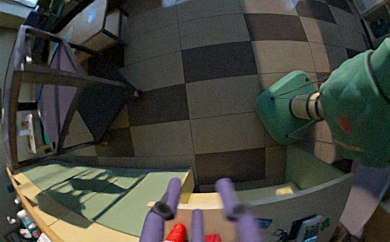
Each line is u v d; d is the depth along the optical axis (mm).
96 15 769
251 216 75
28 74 232
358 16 628
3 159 586
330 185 340
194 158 1185
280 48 971
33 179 743
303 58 941
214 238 406
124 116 1258
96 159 1391
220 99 1102
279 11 918
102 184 891
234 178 1147
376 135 165
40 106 663
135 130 1251
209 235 427
